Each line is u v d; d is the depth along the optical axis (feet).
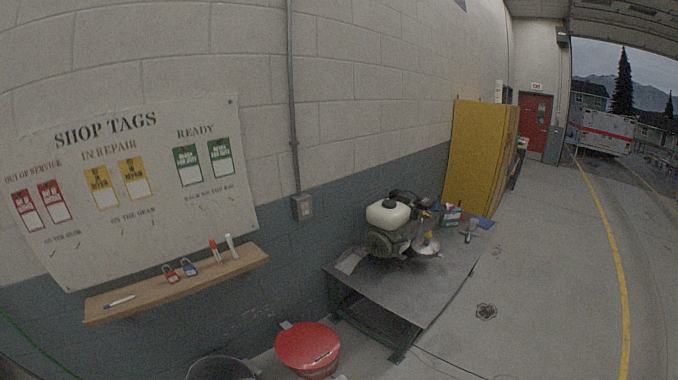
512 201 9.930
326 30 2.634
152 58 1.493
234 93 2.170
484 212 6.296
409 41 3.893
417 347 3.708
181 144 1.903
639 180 10.571
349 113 3.373
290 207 3.129
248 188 2.542
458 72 5.908
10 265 0.642
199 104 1.909
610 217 6.837
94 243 1.419
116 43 1.199
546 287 4.469
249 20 1.958
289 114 2.703
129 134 1.532
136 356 1.728
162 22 1.402
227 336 2.889
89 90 1.186
